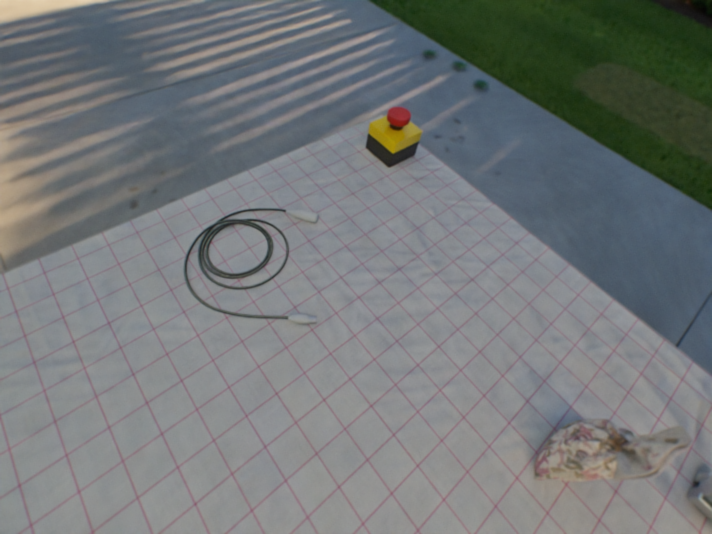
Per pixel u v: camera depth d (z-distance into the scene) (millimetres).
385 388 372
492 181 1717
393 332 409
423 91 2113
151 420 332
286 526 298
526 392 385
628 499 338
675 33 2997
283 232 472
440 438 350
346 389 367
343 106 1937
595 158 1917
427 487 325
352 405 359
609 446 284
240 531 293
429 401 369
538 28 2817
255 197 501
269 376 366
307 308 414
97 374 349
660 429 378
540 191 1715
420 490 323
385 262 462
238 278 426
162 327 383
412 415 360
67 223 1326
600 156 1933
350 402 360
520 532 314
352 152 578
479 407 371
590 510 329
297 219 487
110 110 1715
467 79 2252
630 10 3188
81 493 297
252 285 419
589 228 1608
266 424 341
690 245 1614
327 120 1850
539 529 317
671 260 1549
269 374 367
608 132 2044
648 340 439
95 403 335
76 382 343
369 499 315
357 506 311
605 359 418
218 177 1539
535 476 337
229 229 466
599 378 403
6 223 1298
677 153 1995
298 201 506
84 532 284
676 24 3168
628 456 272
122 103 1755
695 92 2446
